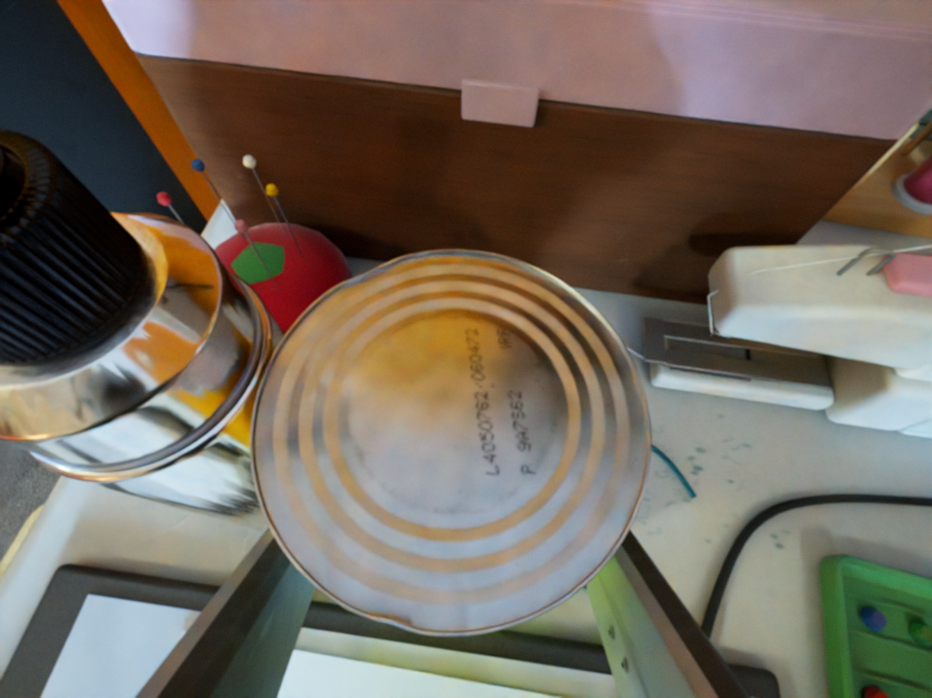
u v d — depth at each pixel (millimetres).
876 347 152
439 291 101
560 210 181
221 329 79
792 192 158
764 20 116
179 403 76
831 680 150
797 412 198
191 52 146
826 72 124
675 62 127
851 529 176
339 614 153
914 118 131
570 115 146
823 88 127
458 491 80
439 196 184
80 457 75
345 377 90
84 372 66
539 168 165
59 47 252
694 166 155
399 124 158
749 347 196
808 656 156
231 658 70
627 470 82
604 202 175
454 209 190
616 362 93
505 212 187
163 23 139
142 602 154
